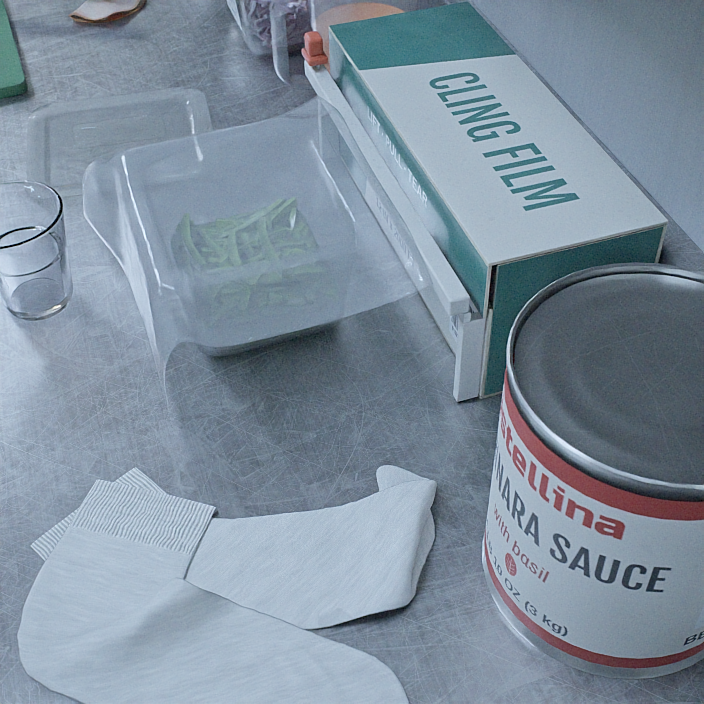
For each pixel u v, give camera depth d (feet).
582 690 1.885
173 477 2.256
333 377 2.465
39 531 2.159
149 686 1.897
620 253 2.215
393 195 2.422
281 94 3.397
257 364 2.501
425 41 2.774
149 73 3.510
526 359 1.703
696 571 1.652
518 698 1.876
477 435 2.327
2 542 2.141
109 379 2.474
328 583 2.047
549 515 1.683
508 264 2.126
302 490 2.224
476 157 2.377
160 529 2.140
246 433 2.343
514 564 1.866
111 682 1.895
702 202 2.318
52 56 3.607
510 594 1.933
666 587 1.679
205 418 2.378
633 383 1.660
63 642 1.938
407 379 2.456
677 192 2.406
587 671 1.902
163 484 2.243
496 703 1.870
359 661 1.926
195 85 3.448
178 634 1.943
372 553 2.076
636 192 2.269
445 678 1.906
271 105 3.349
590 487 1.567
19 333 2.595
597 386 1.657
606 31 2.539
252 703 1.868
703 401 1.629
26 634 1.978
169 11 3.835
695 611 1.752
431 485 2.172
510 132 2.449
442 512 2.176
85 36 3.707
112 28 3.747
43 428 2.365
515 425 1.677
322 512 2.171
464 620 1.992
